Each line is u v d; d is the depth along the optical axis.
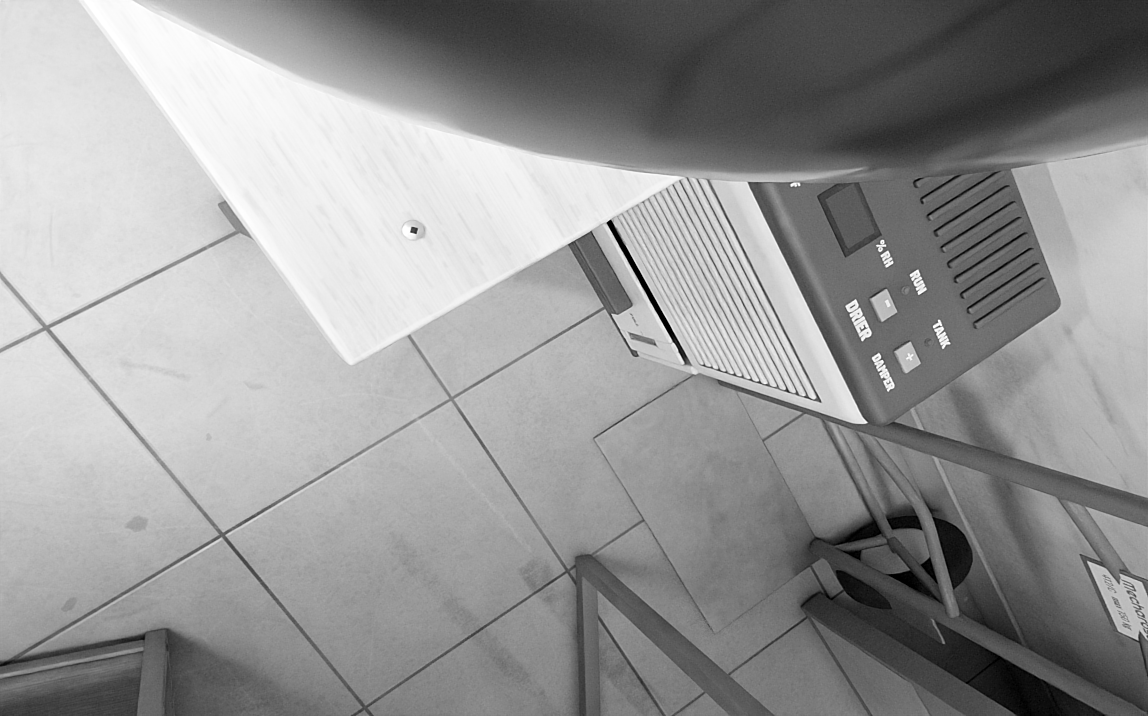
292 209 0.278
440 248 0.296
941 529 1.439
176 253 1.100
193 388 1.132
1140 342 0.983
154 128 1.070
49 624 1.122
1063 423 1.165
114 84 1.049
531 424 1.297
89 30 1.033
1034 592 1.479
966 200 0.820
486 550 1.306
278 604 1.214
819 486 1.494
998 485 1.373
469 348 1.246
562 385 1.304
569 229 0.310
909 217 0.802
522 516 1.317
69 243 1.060
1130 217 0.898
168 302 1.106
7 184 1.030
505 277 0.306
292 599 1.220
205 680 1.198
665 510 1.391
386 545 1.252
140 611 1.155
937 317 0.831
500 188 0.299
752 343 0.924
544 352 1.286
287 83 0.272
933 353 0.837
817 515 1.502
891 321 0.814
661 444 1.370
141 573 1.148
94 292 1.077
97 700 1.094
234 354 1.142
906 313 0.818
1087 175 0.909
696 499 1.408
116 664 1.094
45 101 1.029
